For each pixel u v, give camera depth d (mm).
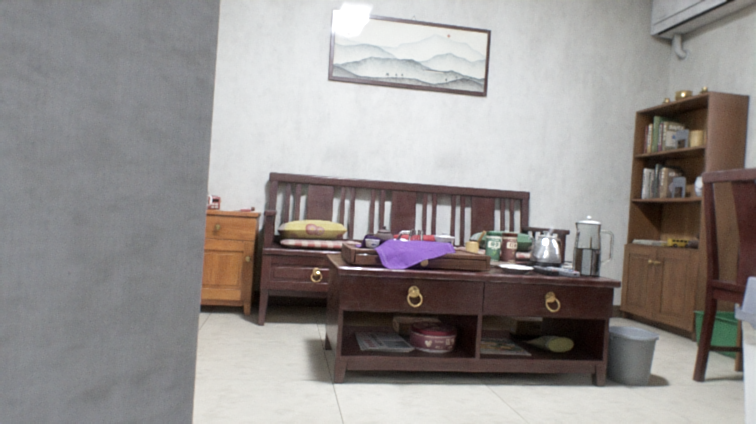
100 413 163
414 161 3659
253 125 3478
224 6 3438
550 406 1915
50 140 146
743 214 2190
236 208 3468
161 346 180
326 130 3557
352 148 3587
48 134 146
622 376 2245
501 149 3761
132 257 169
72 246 153
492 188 3754
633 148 3894
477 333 2086
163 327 181
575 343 2384
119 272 166
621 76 3906
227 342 2499
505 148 3766
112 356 165
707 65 3611
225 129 3450
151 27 170
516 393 2035
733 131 3235
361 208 3603
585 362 2163
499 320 3501
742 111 3243
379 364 2029
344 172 3581
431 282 2032
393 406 1811
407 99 3645
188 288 189
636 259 3755
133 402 173
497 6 3742
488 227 3647
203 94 189
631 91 3921
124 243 167
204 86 190
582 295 2135
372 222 3512
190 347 191
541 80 3804
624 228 3927
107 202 161
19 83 139
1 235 137
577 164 3858
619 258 3924
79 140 153
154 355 178
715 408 2013
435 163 3684
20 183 140
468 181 3725
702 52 3663
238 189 3468
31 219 143
